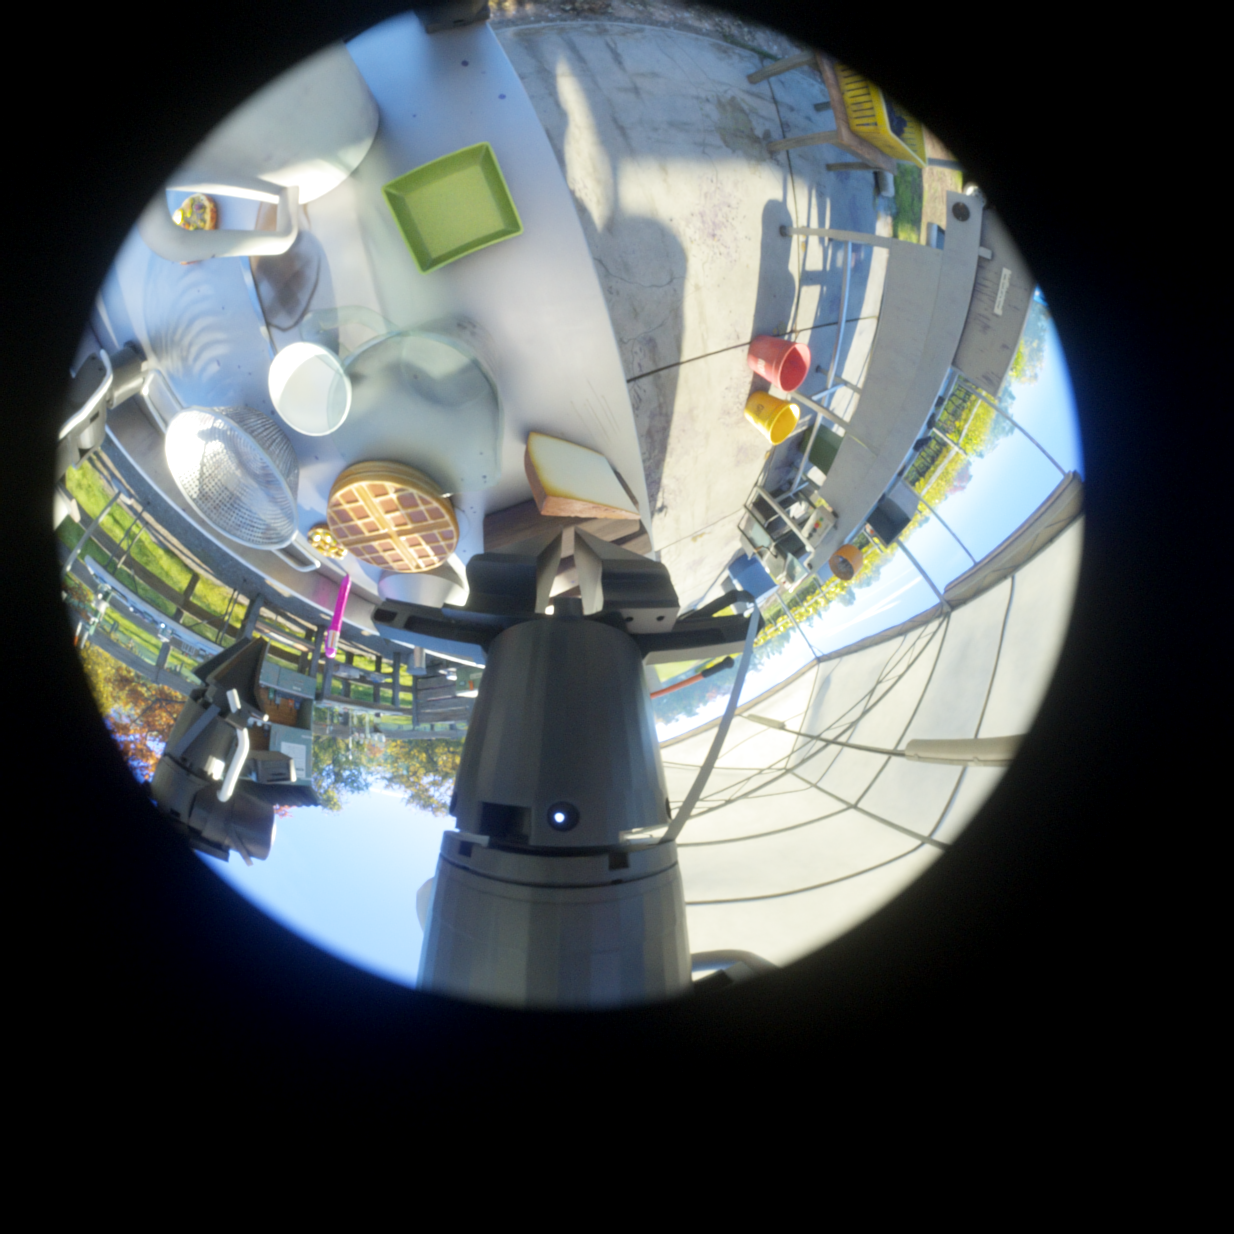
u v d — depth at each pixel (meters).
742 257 0.772
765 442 1.714
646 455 1.506
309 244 0.089
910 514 0.898
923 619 1.008
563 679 0.055
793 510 2.192
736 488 2.025
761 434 1.639
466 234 0.133
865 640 1.852
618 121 0.333
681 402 1.301
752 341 1.101
